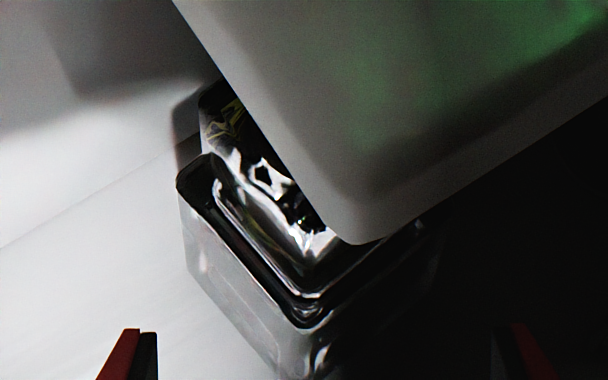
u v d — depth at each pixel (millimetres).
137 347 205
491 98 189
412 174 189
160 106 338
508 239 346
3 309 355
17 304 355
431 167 190
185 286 352
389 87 191
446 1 193
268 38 195
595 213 346
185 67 328
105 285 354
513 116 191
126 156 350
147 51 313
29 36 285
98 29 296
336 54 193
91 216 359
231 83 210
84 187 352
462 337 341
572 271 342
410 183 190
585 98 200
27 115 309
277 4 196
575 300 340
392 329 343
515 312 341
